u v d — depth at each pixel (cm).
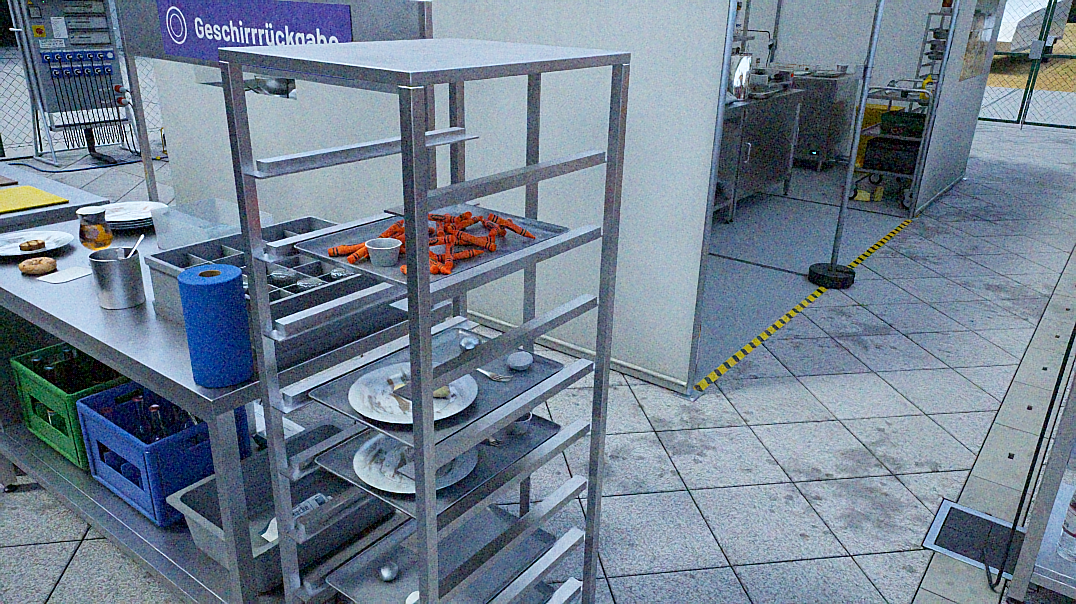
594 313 362.7
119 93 753.5
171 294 190.7
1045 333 422.0
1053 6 1003.8
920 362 384.8
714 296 459.5
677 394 346.3
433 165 195.6
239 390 162.7
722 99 298.0
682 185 316.8
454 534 185.9
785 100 632.6
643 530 260.0
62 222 267.1
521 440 169.0
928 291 477.3
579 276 361.2
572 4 322.7
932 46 704.6
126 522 223.5
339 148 146.6
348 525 215.0
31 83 713.0
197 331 158.1
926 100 624.3
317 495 225.7
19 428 268.1
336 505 168.2
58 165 716.8
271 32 216.8
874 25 432.2
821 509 273.3
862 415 335.1
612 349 362.9
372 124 417.8
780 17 832.8
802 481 289.4
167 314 193.9
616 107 147.1
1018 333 421.1
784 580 239.9
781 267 511.0
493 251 145.5
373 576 172.3
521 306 389.7
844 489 284.7
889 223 615.5
